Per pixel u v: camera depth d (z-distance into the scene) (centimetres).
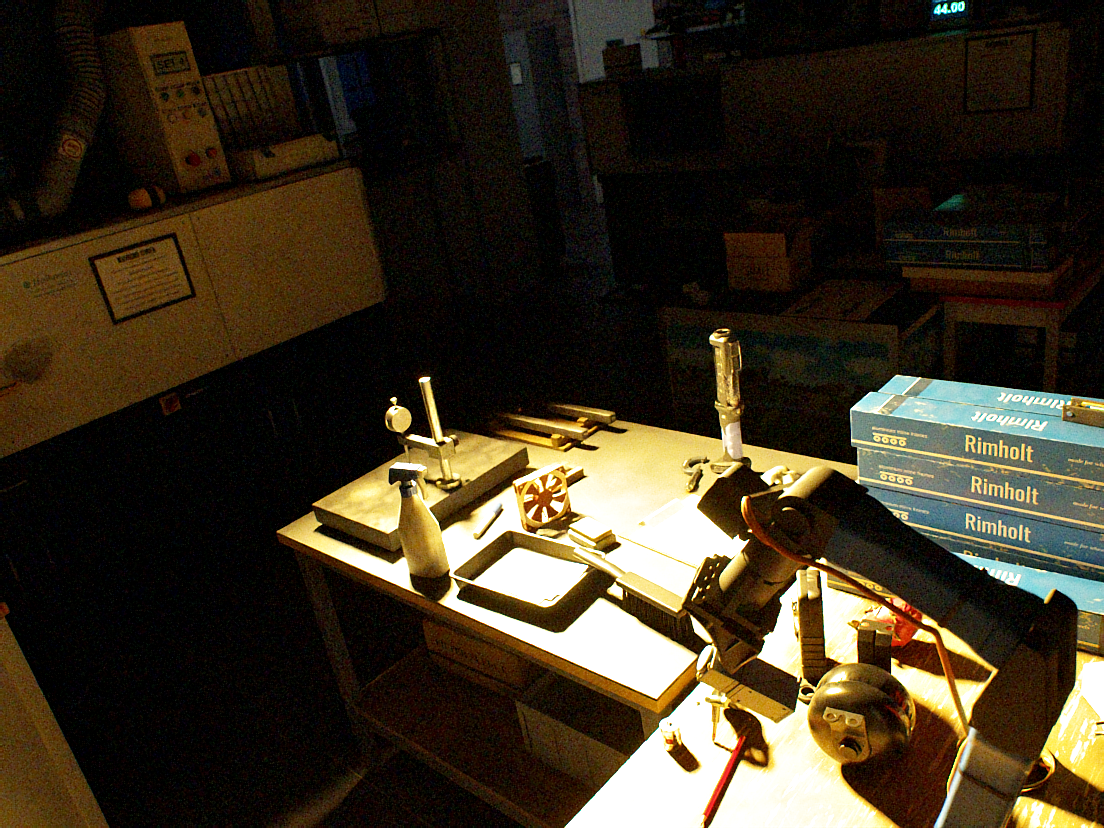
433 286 627.3
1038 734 78.6
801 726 135.6
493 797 206.4
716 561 103.6
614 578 167.2
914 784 122.6
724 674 105.4
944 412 154.6
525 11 927.5
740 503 94.7
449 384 531.9
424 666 251.1
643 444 230.2
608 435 238.8
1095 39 422.0
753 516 90.6
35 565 305.4
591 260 742.6
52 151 315.7
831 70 464.7
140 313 313.4
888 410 159.0
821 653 139.7
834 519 85.4
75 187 356.3
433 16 589.1
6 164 297.4
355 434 393.9
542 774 207.2
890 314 289.0
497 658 227.9
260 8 503.0
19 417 291.2
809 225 324.9
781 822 120.8
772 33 505.6
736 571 97.6
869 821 118.5
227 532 356.2
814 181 377.7
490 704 232.0
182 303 324.5
